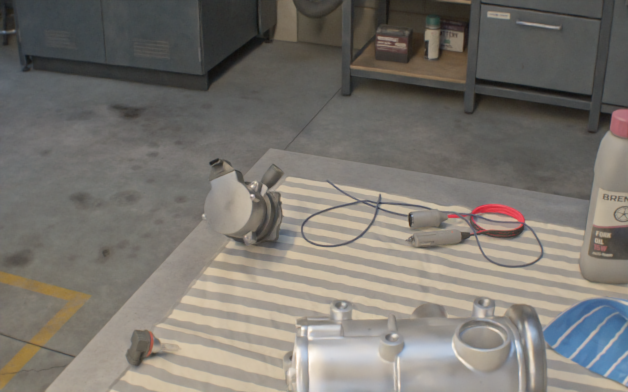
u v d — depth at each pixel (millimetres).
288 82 4092
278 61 4341
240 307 1080
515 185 3212
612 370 961
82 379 957
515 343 798
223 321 1056
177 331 1022
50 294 2587
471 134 3600
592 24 3413
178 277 1139
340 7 4433
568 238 1224
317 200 1319
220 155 3418
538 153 3450
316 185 1361
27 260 2750
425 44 3911
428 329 819
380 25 3915
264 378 964
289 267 1159
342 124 3677
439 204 1310
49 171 3298
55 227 2933
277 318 1061
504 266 1158
